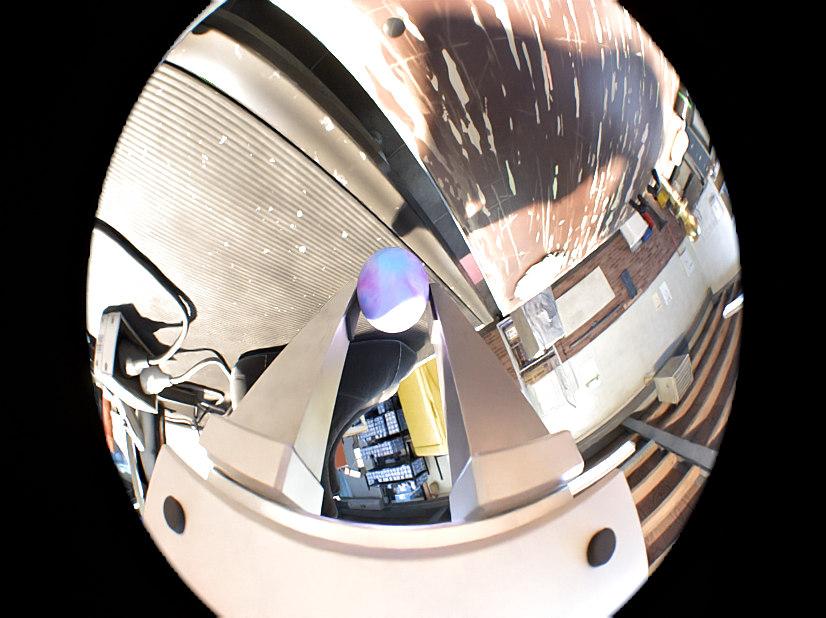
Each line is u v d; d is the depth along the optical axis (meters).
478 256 0.188
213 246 0.086
